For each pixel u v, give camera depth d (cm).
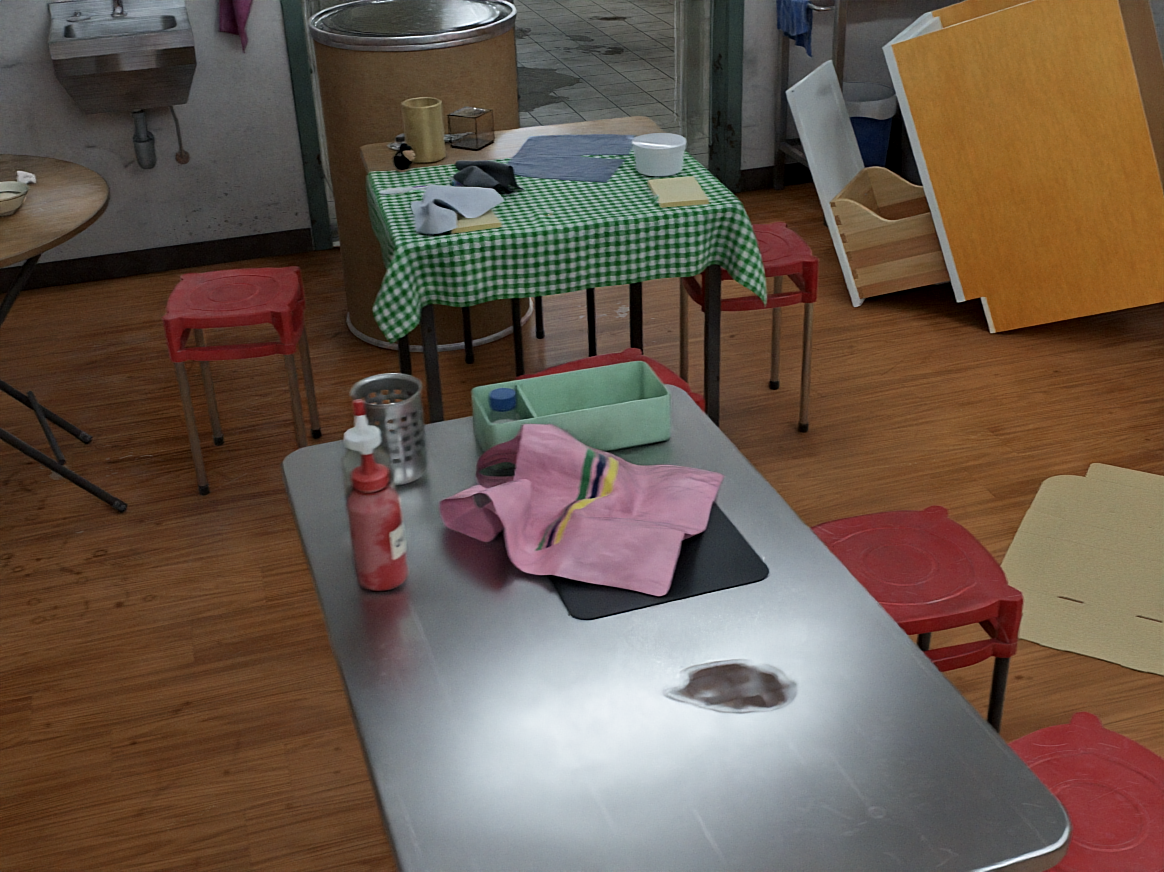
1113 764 176.9
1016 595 209.3
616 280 284.9
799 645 155.7
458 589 167.7
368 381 190.6
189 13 434.1
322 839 234.4
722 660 153.8
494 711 147.5
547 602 164.7
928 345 396.7
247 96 450.9
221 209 465.1
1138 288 377.5
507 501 172.2
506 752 141.8
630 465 191.5
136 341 418.1
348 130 379.4
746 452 345.8
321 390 384.6
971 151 381.0
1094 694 260.4
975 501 321.9
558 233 277.0
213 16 436.6
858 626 158.5
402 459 187.8
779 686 149.5
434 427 204.5
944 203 391.0
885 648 154.7
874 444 347.2
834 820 131.9
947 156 384.6
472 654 156.3
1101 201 371.5
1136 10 367.4
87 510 332.0
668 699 148.3
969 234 391.8
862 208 408.2
